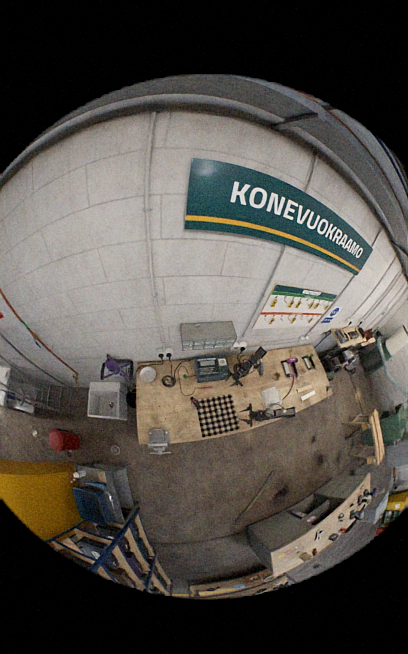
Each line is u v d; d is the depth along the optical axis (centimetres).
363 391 236.2
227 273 75.1
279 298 95.2
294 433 185.1
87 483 66.6
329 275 81.8
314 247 59.9
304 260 71.2
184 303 88.0
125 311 83.1
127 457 141.3
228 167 29.6
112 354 119.0
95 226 39.5
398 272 70.4
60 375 139.1
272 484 135.2
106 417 143.2
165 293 79.1
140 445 155.9
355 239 50.8
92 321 82.4
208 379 127.4
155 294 76.1
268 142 19.4
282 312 109.0
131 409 183.0
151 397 118.3
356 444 157.4
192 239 56.8
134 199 36.4
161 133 15.3
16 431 77.6
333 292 97.9
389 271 73.1
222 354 153.0
